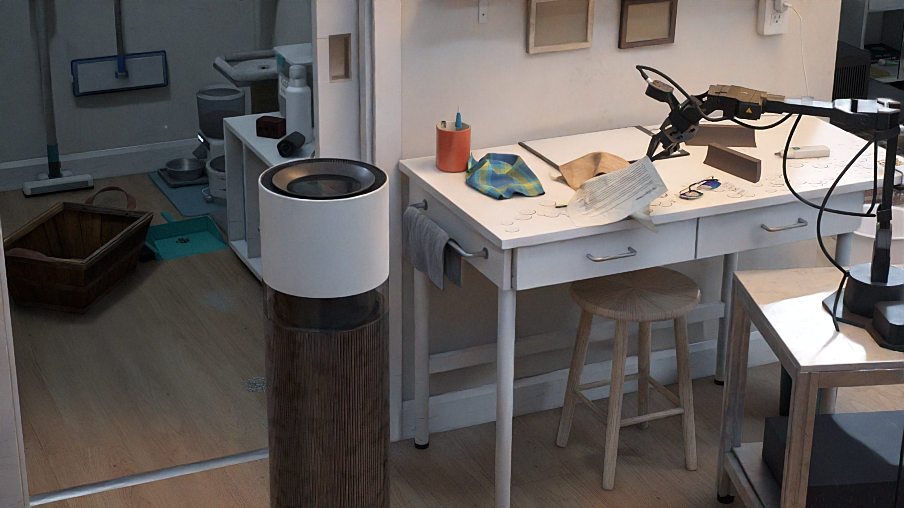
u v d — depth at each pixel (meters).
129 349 4.589
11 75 5.644
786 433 3.640
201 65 5.918
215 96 5.752
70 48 5.697
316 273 2.994
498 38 3.848
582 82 3.987
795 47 4.217
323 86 3.753
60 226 5.120
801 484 3.324
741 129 3.932
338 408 3.112
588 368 4.292
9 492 3.717
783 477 3.353
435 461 4.021
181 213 5.560
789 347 3.293
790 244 4.443
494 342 4.149
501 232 3.410
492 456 4.046
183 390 4.360
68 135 5.803
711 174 3.756
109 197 5.713
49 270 4.729
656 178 3.455
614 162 3.654
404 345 4.040
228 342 4.636
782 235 3.693
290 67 4.785
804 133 4.043
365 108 3.771
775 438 3.643
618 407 3.841
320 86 3.750
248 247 5.068
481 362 4.067
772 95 3.362
